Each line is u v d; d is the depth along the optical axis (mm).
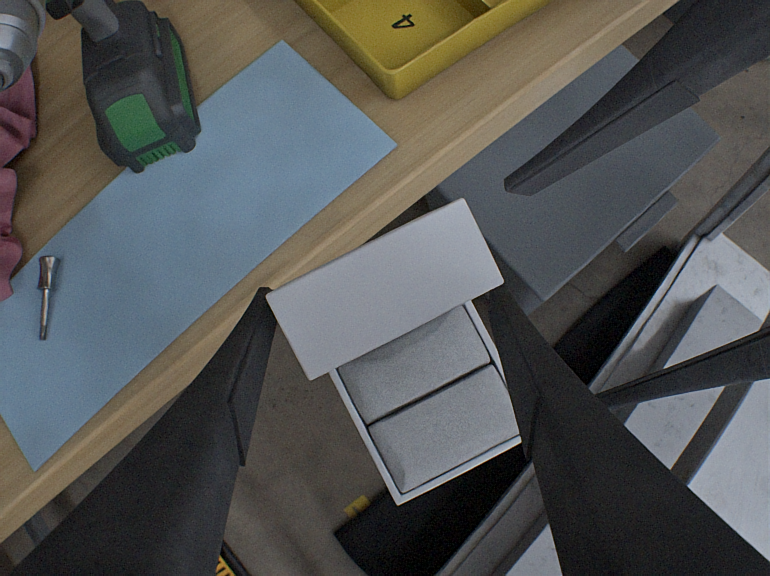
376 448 214
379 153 406
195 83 438
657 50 140
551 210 877
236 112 425
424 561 1152
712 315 992
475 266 157
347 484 1219
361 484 1217
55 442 374
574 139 160
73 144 436
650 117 152
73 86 452
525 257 862
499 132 442
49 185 429
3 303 404
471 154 440
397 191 404
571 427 112
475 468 1194
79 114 443
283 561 1187
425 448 207
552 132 909
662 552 81
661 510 89
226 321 388
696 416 951
